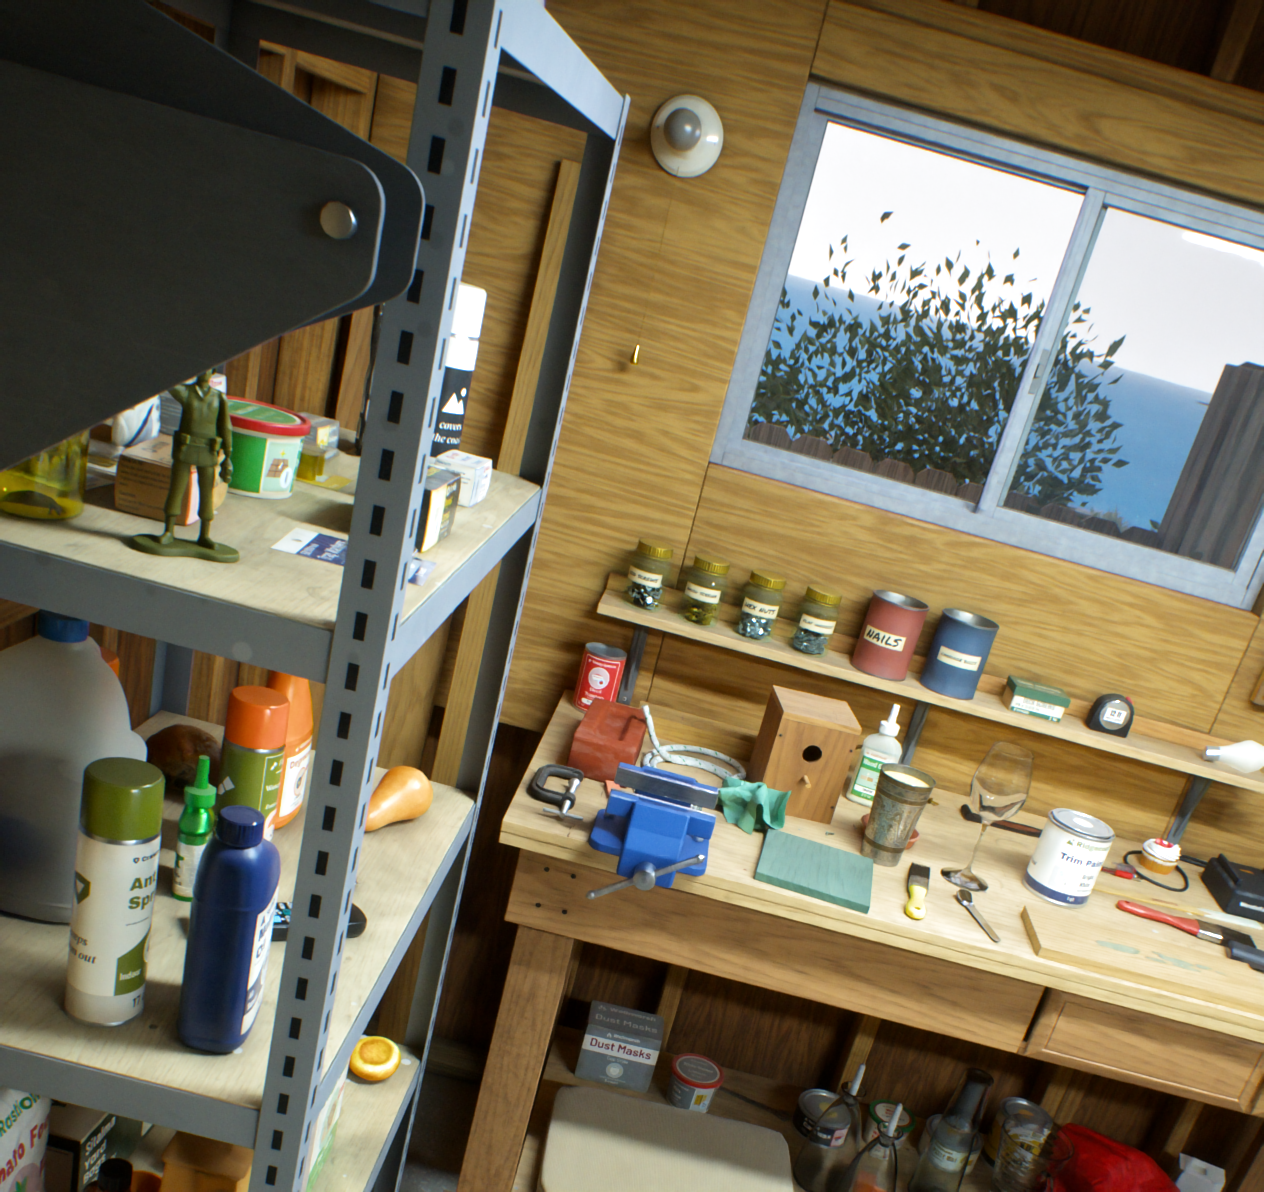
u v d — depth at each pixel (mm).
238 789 1445
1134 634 2384
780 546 2363
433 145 829
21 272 737
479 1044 2929
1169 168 2089
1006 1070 2866
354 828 1021
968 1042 2845
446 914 1923
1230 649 2383
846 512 2332
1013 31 2040
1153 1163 2678
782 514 2341
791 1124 2669
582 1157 2313
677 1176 2332
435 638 2425
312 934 1061
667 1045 2898
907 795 2044
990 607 2382
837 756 2158
